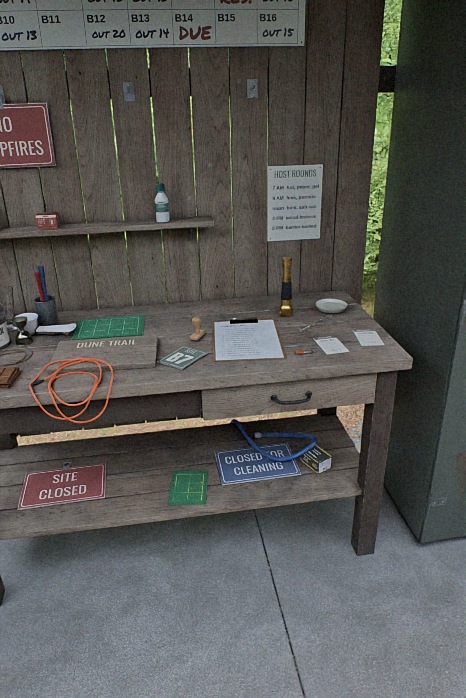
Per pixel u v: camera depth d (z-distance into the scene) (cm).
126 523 180.8
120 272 203.8
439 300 173.3
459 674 160.7
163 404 162.2
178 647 170.9
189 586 192.2
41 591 191.0
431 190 172.1
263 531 215.7
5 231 184.6
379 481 188.4
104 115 179.9
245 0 171.4
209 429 227.7
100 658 167.8
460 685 157.6
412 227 187.2
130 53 173.3
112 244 198.8
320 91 187.6
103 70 174.1
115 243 198.8
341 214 208.0
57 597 188.7
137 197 193.1
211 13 171.5
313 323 190.1
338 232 210.9
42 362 166.7
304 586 191.3
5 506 187.1
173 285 209.4
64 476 200.6
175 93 180.5
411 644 170.1
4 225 189.8
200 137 187.8
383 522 218.7
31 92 173.5
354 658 166.3
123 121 181.7
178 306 207.4
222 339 178.4
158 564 201.4
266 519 221.7
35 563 202.6
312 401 167.5
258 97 185.2
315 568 198.4
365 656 166.8
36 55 169.3
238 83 182.3
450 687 157.2
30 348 176.0
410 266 191.3
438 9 157.9
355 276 220.2
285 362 163.7
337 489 192.2
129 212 194.9
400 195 194.1
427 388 186.6
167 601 186.6
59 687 159.5
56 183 186.6
